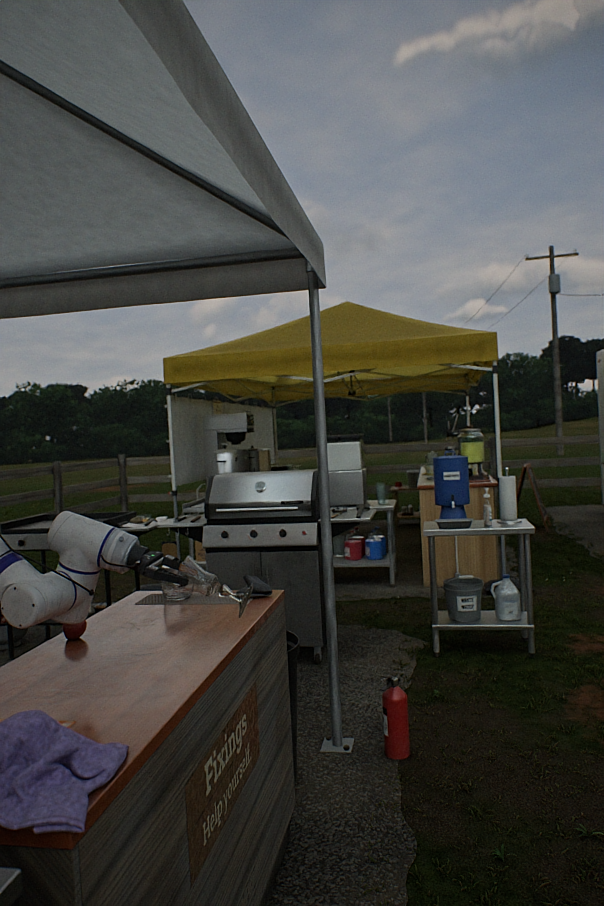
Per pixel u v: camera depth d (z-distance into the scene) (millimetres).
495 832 2415
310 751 3098
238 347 6722
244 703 1902
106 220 2984
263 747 2082
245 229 3040
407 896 2105
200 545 6658
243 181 2455
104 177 2774
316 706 3604
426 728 3277
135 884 1196
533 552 7480
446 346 5941
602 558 6970
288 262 3164
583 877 2153
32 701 1507
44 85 2352
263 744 2084
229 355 6312
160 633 1986
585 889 2098
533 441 11775
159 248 3166
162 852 1314
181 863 1404
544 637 4523
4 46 1935
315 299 3074
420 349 5984
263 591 2366
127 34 1517
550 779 2751
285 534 4160
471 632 4754
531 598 4166
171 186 2819
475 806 2586
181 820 1415
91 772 1123
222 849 1662
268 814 2103
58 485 10813
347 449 6271
